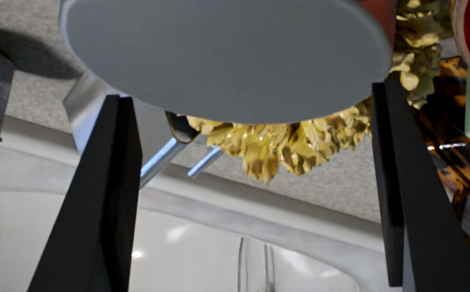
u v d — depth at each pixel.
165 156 0.427
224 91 0.245
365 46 0.219
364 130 0.387
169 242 1.050
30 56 0.473
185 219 0.625
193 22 0.219
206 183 0.568
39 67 0.482
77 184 0.164
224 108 0.253
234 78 0.238
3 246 1.046
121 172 0.167
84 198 0.161
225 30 0.220
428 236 0.150
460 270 0.145
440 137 0.459
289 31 0.217
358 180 0.551
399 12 0.326
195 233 1.022
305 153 0.363
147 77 0.243
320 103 0.244
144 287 1.069
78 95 0.491
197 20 0.218
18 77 0.493
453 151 0.412
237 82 0.240
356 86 0.235
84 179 0.165
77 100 0.494
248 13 0.213
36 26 0.449
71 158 0.546
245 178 0.567
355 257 0.644
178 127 0.521
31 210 1.038
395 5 0.225
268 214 0.582
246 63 0.232
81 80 0.484
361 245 0.608
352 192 0.567
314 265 0.836
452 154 0.414
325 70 0.230
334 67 0.229
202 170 0.515
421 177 0.159
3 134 0.534
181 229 1.032
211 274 1.006
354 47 0.220
